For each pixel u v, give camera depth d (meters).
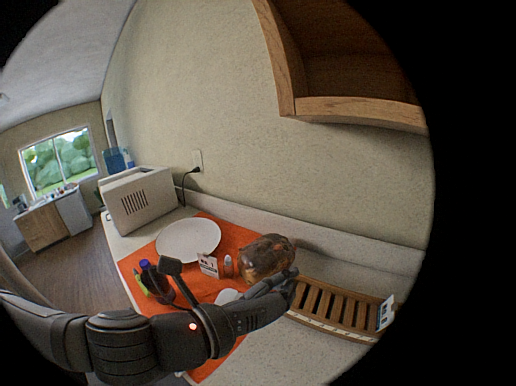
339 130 0.237
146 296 0.318
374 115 0.056
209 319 0.092
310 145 0.312
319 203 0.340
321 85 0.219
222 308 0.112
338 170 0.272
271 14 0.071
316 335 0.135
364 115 0.064
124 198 0.587
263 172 0.457
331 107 0.086
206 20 0.324
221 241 0.509
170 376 0.313
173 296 0.297
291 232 0.401
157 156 1.001
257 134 0.422
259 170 0.466
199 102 0.539
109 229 0.680
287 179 0.400
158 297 0.271
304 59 0.214
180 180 0.877
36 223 1.448
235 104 0.432
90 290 1.038
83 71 1.166
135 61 0.783
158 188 0.708
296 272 0.143
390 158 0.145
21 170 1.382
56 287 0.940
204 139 0.602
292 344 0.142
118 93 1.270
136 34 0.646
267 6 0.067
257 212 0.483
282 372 0.093
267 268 0.278
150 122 0.908
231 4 0.233
